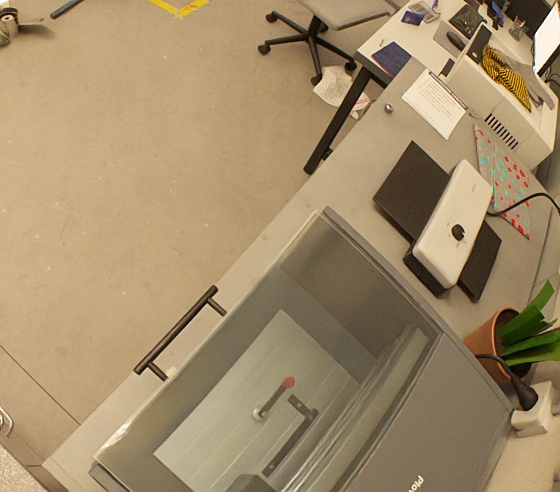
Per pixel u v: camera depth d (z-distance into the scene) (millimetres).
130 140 1956
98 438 751
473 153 936
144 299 1762
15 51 2116
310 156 1824
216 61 2105
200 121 1991
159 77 2064
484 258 818
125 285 1776
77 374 1685
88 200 1872
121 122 1983
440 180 868
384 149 919
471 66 934
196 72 2079
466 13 1357
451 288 828
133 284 1777
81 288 1772
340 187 885
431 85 992
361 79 1328
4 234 1830
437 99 977
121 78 2059
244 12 2235
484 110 1002
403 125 944
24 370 1690
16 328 1728
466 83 992
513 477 551
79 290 1769
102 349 1710
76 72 2069
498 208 885
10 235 1829
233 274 828
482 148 922
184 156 1936
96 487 729
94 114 1995
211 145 1955
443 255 767
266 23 2214
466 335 800
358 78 1334
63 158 1928
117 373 1687
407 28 1289
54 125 1977
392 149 920
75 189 1886
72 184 1893
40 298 1760
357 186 887
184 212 1862
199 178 1907
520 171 927
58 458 741
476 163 927
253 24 2205
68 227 1839
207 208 1868
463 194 809
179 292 1770
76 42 2131
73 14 2199
